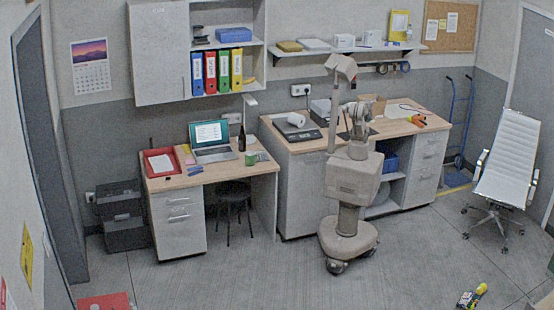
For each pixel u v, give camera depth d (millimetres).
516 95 4060
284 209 3605
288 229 3649
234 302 3148
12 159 1423
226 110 3722
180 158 3486
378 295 3226
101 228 3750
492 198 3506
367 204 3135
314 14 3626
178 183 3161
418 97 4455
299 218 3641
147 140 3568
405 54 4104
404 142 3895
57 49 2955
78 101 3198
